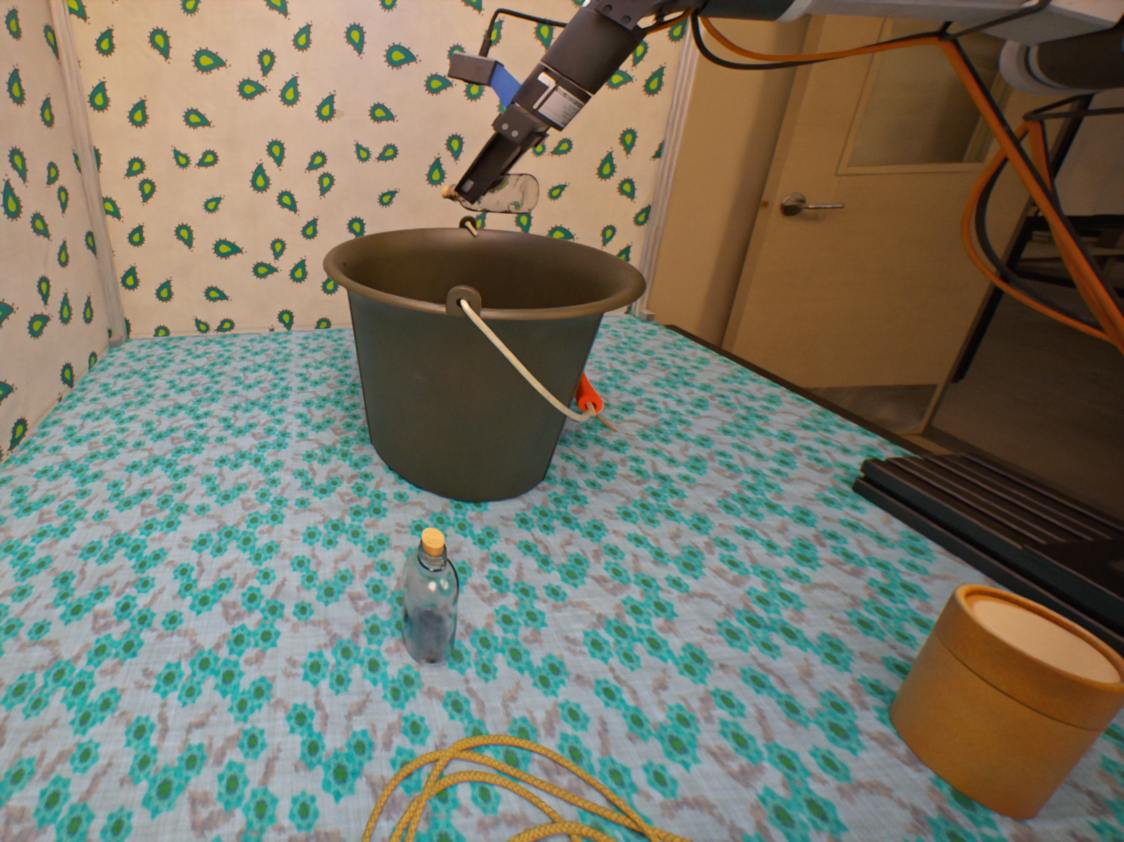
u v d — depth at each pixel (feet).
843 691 0.915
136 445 1.738
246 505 1.433
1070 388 6.620
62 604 1.141
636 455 1.598
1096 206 5.870
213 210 2.501
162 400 2.038
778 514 1.337
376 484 1.503
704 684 0.934
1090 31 0.772
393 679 0.960
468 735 0.867
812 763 0.814
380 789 0.799
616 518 1.341
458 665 0.982
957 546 1.184
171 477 1.564
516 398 1.218
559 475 1.517
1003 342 8.042
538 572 1.184
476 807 0.773
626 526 1.313
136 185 2.438
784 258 5.007
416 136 2.433
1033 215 5.884
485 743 0.848
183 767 0.835
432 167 2.488
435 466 1.388
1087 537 1.098
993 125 0.936
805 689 0.921
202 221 2.516
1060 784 0.712
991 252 1.119
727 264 5.586
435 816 0.765
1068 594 1.014
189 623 1.086
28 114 1.908
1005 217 4.858
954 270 5.045
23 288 1.824
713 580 1.148
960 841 0.720
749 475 1.490
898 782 0.787
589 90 1.166
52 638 1.062
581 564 1.202
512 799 0.781
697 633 1.029
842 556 1.201
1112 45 0.754
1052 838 0.720
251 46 2.259
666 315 5.774
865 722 0.867
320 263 2.626
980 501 1.210
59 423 1.892
